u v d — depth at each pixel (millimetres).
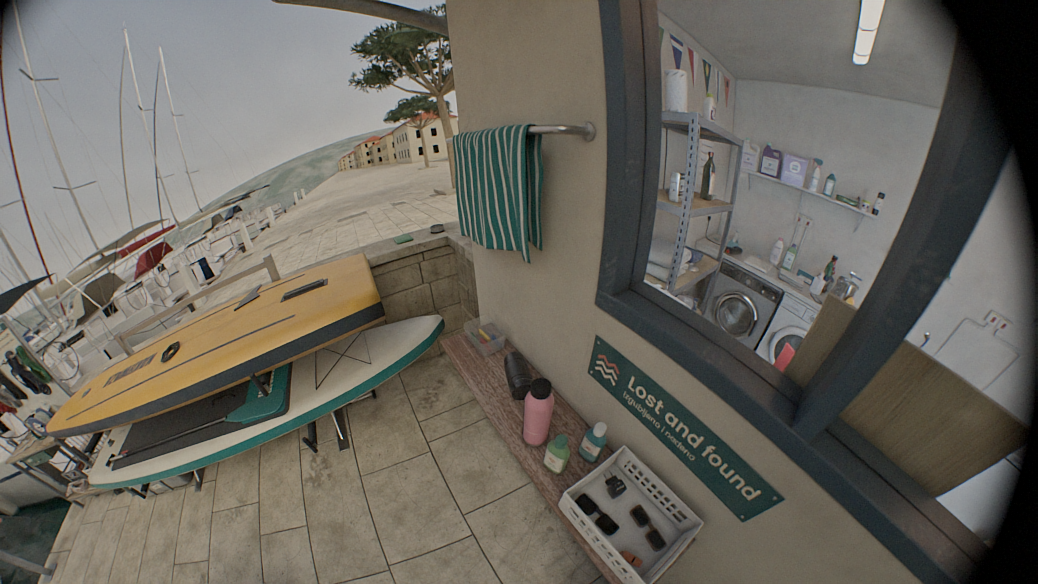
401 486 1431
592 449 630
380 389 2096
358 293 1071
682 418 431
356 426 1805
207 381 757
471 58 602
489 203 688
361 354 1446
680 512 456
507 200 649
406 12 564
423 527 1216
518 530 1173
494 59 527
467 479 1460
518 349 1072
